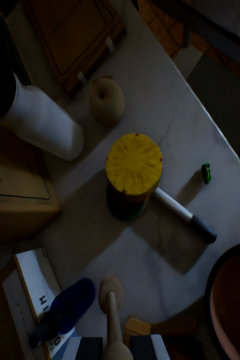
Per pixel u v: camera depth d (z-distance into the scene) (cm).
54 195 37.7
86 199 36.7
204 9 36.4
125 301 32.4
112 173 29.0
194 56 100.9
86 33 37.8
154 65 35.1
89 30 37.7
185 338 28.7
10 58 37.5
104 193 35.6
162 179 32.5
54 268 37.4
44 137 28.0
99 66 38.9
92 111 32.4
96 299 34.0
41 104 26.0
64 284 36.3
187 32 93.6
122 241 33.6
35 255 35.3
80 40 38.1
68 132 32.1
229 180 29.3
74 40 38.6
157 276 31.2
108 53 38.1
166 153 32.8
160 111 33.9
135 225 33.2
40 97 26.1
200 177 30.6
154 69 35.0
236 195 28.8
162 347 6.8
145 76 35.5
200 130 31.4
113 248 34.0
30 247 39.7
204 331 28.3
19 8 48.2
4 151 30.0
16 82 22.7
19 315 29.8
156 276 31.2
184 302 29.5
